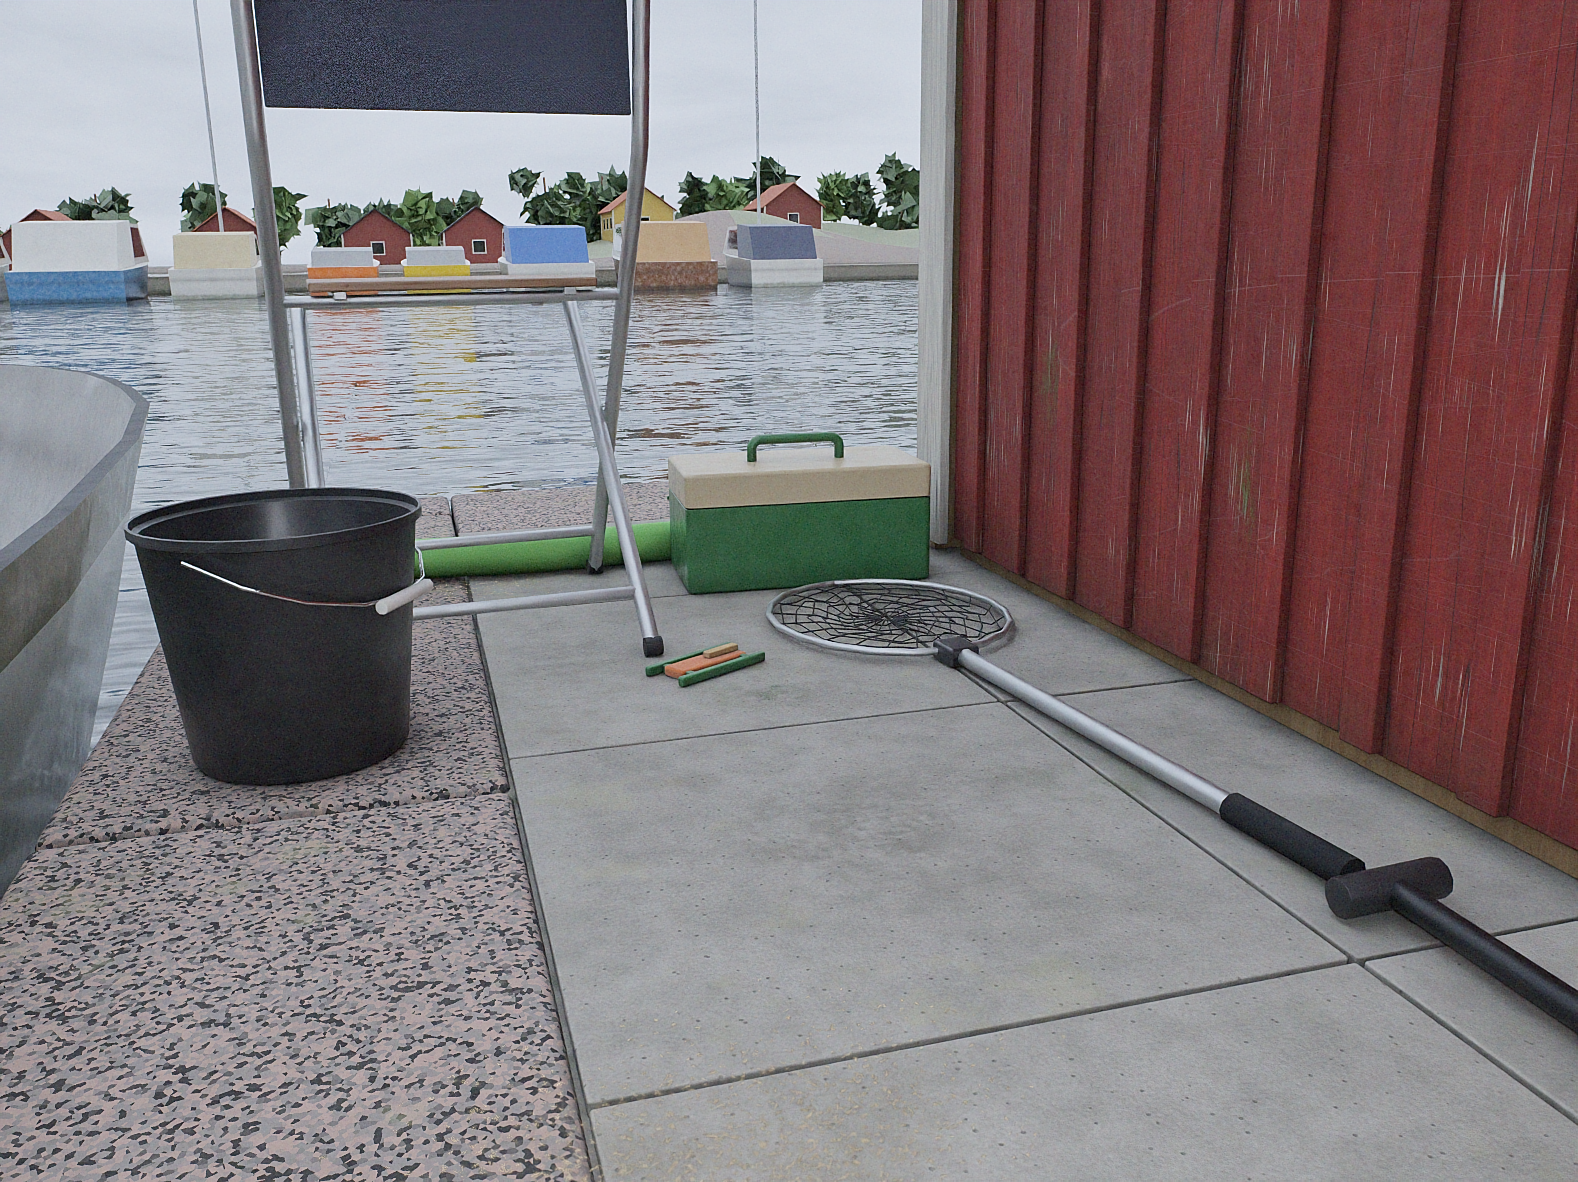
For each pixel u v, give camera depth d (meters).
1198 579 1.464
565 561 2.067
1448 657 1.127
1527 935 0.952
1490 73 1.033
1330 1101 0.769
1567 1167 0.712
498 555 2.039
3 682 1.283
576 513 2.557
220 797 1.232
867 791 1.221
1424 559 1.144
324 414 8.118
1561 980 0.835
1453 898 1.009
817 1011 0.868
